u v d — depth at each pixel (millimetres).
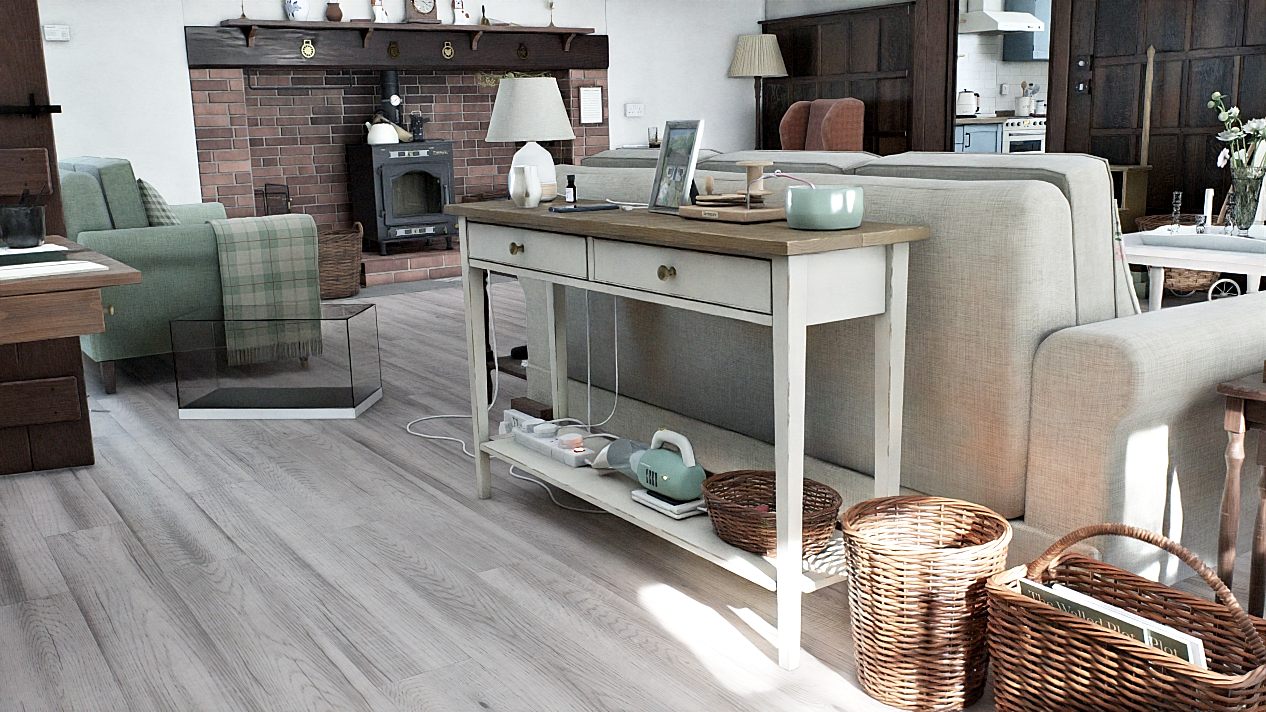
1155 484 1989
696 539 2300
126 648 2249
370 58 7038
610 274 2388
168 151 6486
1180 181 6162
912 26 7534
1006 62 10371
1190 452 2039
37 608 2451
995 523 2099
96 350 4384
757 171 2215
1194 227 4351
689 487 2420
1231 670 1697
